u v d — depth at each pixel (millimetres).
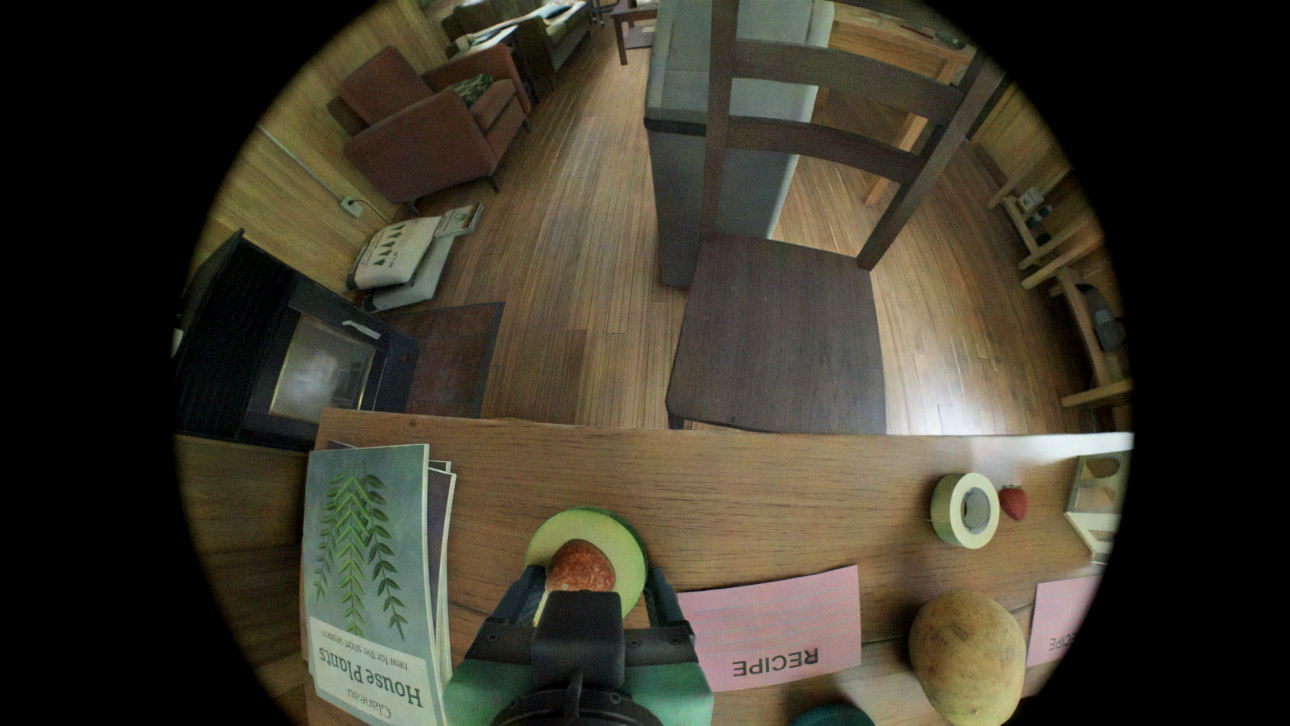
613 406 980
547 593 139
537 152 1463
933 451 172
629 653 77
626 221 1199
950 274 987
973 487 148
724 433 193
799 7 275
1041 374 815
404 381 1028
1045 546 134
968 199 1102
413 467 193
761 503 179
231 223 548
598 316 1078
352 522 187
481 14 1223
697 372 504
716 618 160
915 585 149
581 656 60
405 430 219
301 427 596
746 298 533
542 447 203
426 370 1097
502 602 106
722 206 652
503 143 1263
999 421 803
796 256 550
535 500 193
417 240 1048
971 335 905
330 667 151
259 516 736
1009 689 69
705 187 462
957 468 166
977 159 1202
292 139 673
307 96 649
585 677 59
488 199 1380
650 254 1133
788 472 182
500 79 1144
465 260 1258
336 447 214
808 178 1194
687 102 433
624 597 137
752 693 145
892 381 900
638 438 198
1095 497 130
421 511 184
